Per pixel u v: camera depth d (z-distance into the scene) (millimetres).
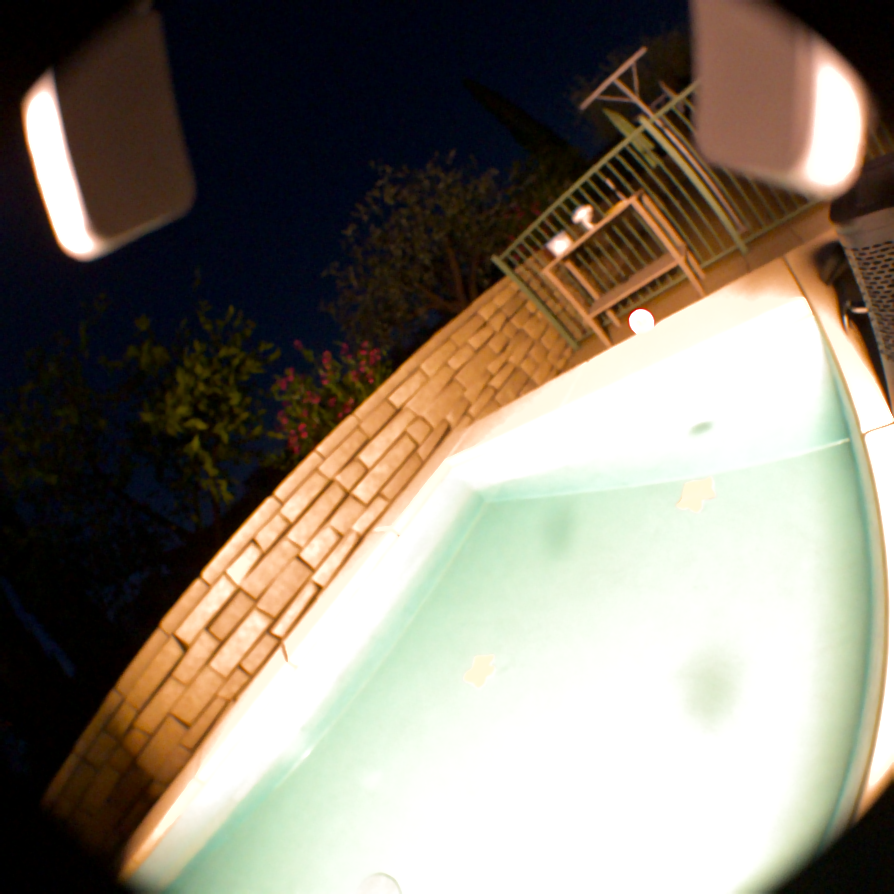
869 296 138
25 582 2821
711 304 644
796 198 1571
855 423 273
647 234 5234
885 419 189
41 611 2818
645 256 4031
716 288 1803
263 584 1589
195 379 2867
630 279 2360
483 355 2685
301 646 1004
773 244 1515
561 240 2293
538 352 3001
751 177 2836
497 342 2796
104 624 3633
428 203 5662
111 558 3982
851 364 253
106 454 3022
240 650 1435
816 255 404
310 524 1796
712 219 2897
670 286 2303
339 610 1099
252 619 1515
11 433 1696
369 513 1962
